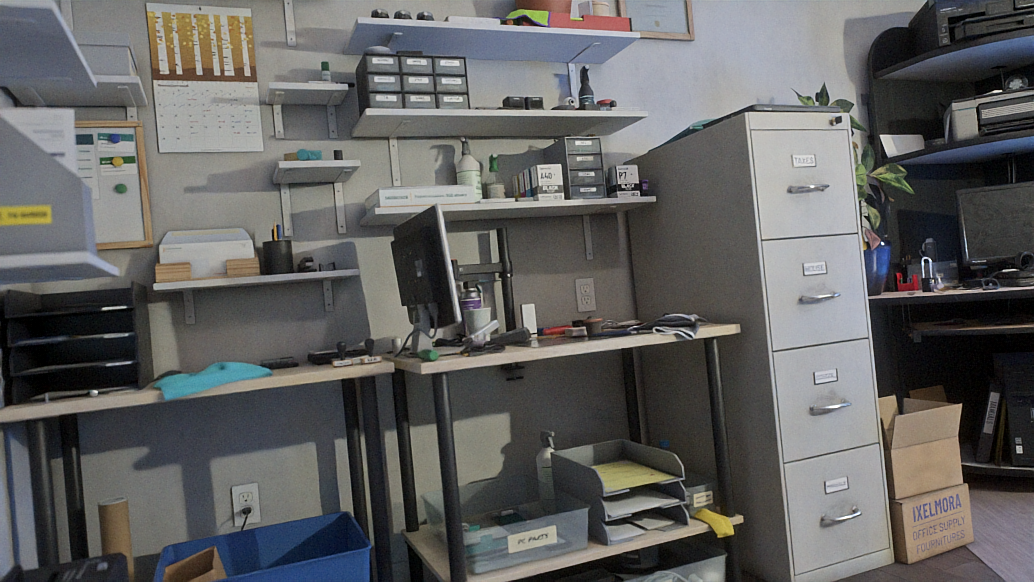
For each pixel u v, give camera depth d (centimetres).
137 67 206.0
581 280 256.4
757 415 206.7
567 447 252.0
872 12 315.3
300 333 221.0
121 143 204.8
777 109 205.7
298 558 207.8
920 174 309.8
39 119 133.4
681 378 240.1
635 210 257.8
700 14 281.6
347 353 202.8
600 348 189.0
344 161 204.6
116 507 181.5
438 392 177.0
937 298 241.4
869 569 209.9
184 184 211.0
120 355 198.9
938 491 218.4
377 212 205.3
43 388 187.2
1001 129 264.0
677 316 207.8
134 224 205.0
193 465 208.4
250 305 216.1
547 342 201.4
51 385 192.7
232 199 215.7
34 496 158.0
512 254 247.9
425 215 184.4
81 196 127.8
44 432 159.5
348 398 215.7
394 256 211.2
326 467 221.9
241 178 216.9
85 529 190.4
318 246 224.2
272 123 220.9
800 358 204.3
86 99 197.2
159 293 207.2
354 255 228.1
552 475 223.2
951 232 315.1
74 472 189.0
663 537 196.7
